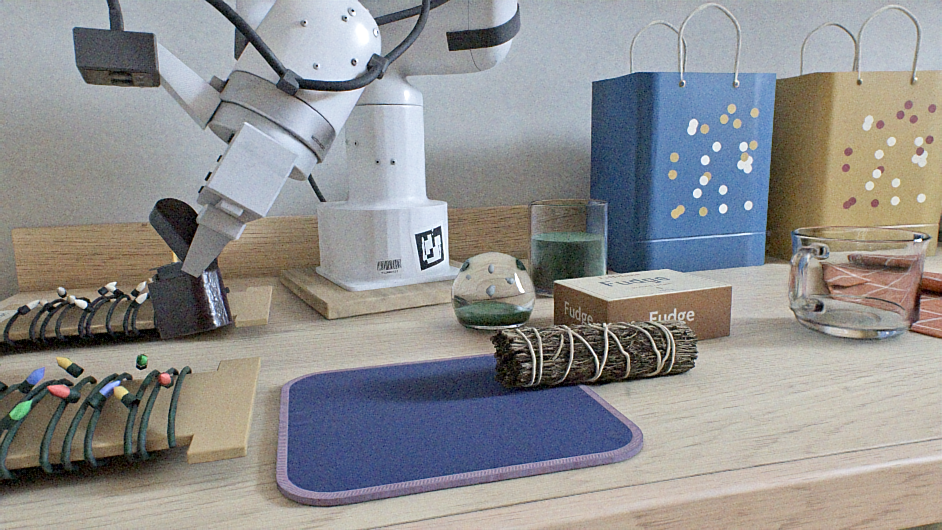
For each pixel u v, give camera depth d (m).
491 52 0.610
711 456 0.301
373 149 0.623
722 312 0.480
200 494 0.278
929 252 0.800
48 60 0.700
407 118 0.627
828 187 0.760
